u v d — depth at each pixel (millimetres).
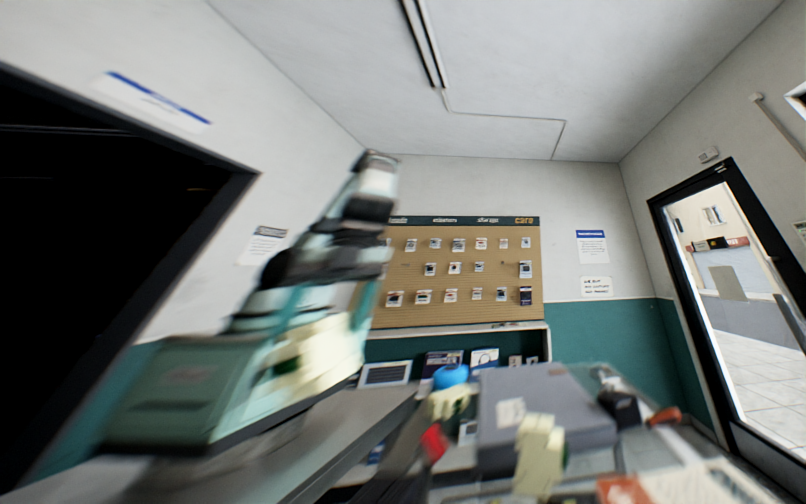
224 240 1264
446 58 1484
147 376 381
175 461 330
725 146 1509
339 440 424
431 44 1330
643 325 1983
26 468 758
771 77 1259
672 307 1918
